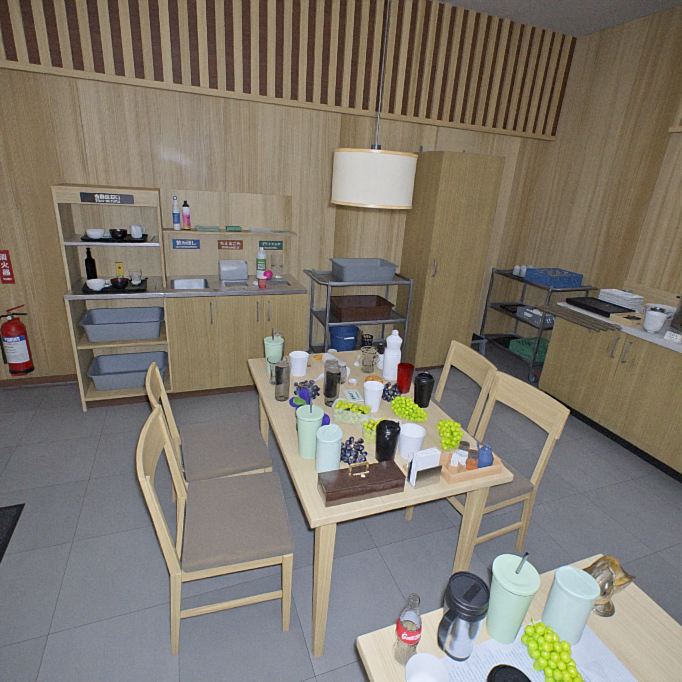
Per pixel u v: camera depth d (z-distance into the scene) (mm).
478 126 3778
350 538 2095
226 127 3143
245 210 3377
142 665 1501
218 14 2831
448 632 824
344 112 3334
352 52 3228
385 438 1460
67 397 3148
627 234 3530
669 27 3137
